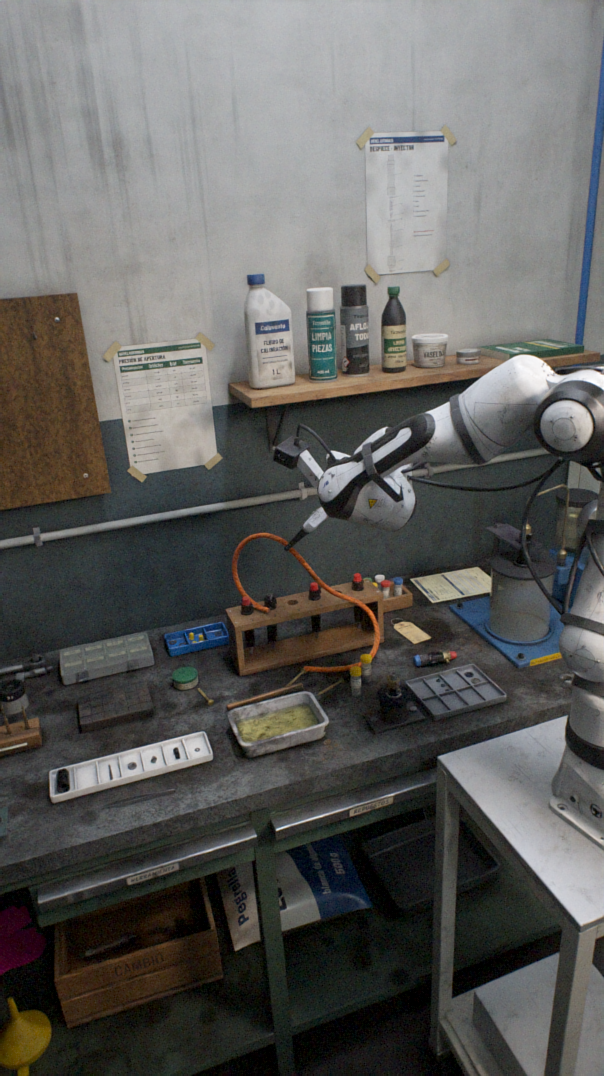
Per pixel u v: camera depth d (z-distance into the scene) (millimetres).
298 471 1828
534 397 1002
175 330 1605
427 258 1733
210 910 1686
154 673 1652
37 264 1470
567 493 1661
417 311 1776
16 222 1431
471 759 1307
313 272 1658
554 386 951
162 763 1360
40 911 1204
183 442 1702
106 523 1698
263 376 1576
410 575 2034
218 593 1880
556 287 1877
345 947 1751
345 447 1847
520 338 1898
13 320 1458
